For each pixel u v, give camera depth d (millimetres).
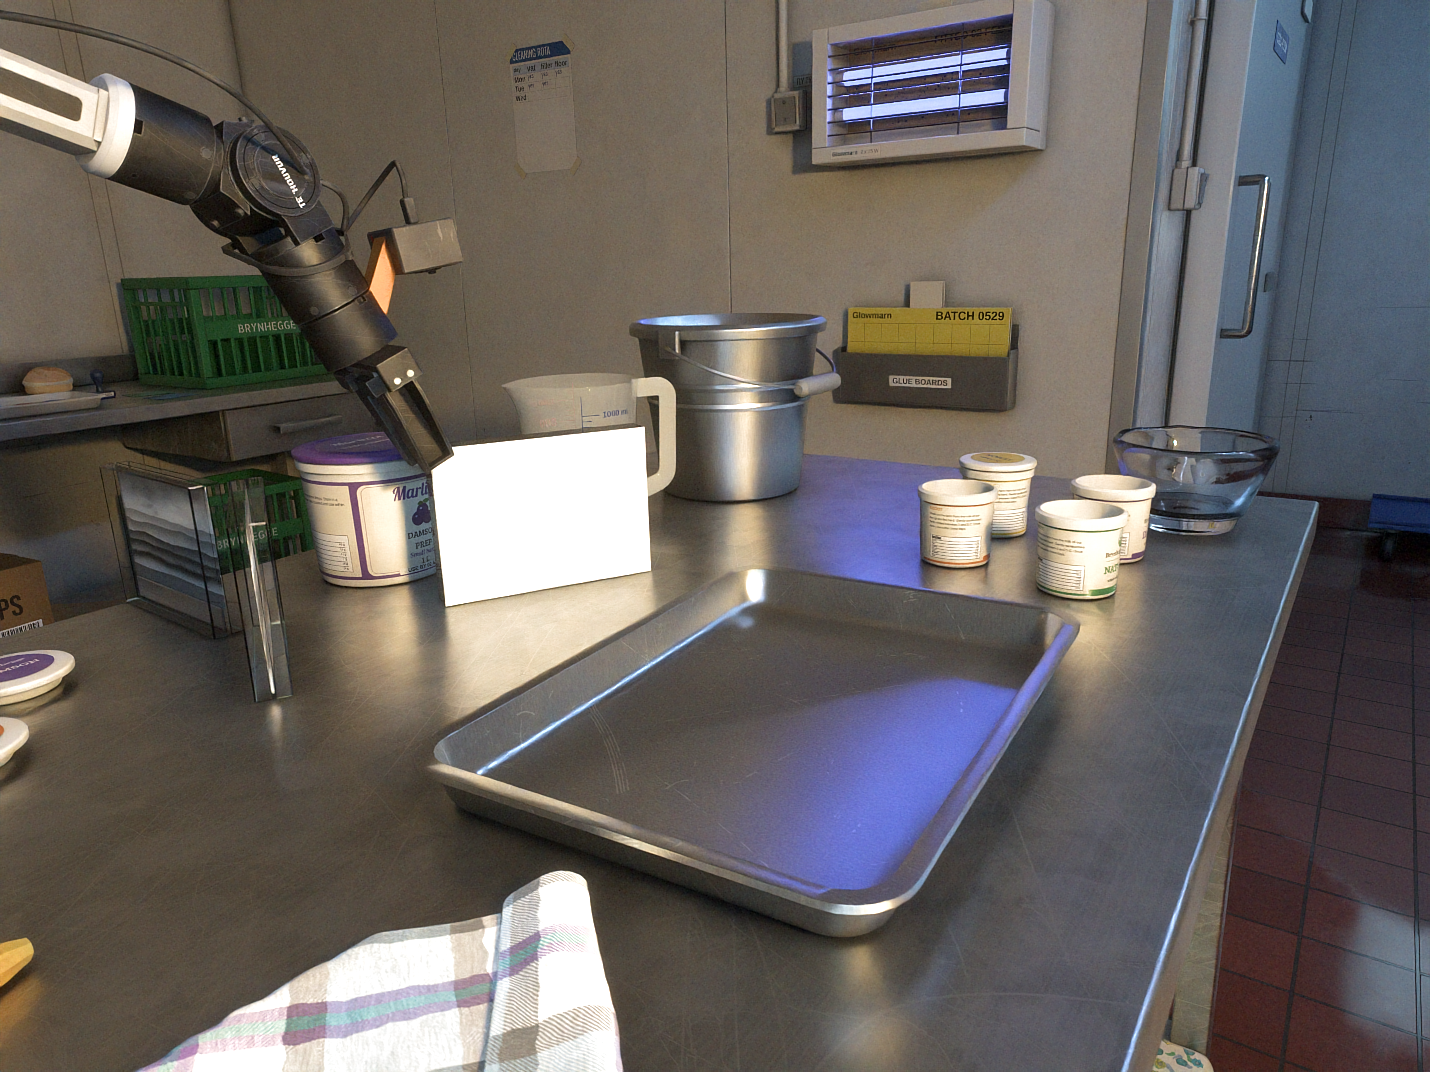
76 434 2964
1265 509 1003
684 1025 353
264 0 3078
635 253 2530
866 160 2018
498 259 2797
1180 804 483
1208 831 463
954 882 428
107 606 2848
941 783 504
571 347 2725
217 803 509
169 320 2982
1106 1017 352
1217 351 2222
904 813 478
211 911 424
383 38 2839
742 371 1037
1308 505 1013
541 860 451
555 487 804
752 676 637
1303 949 1639
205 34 3130
